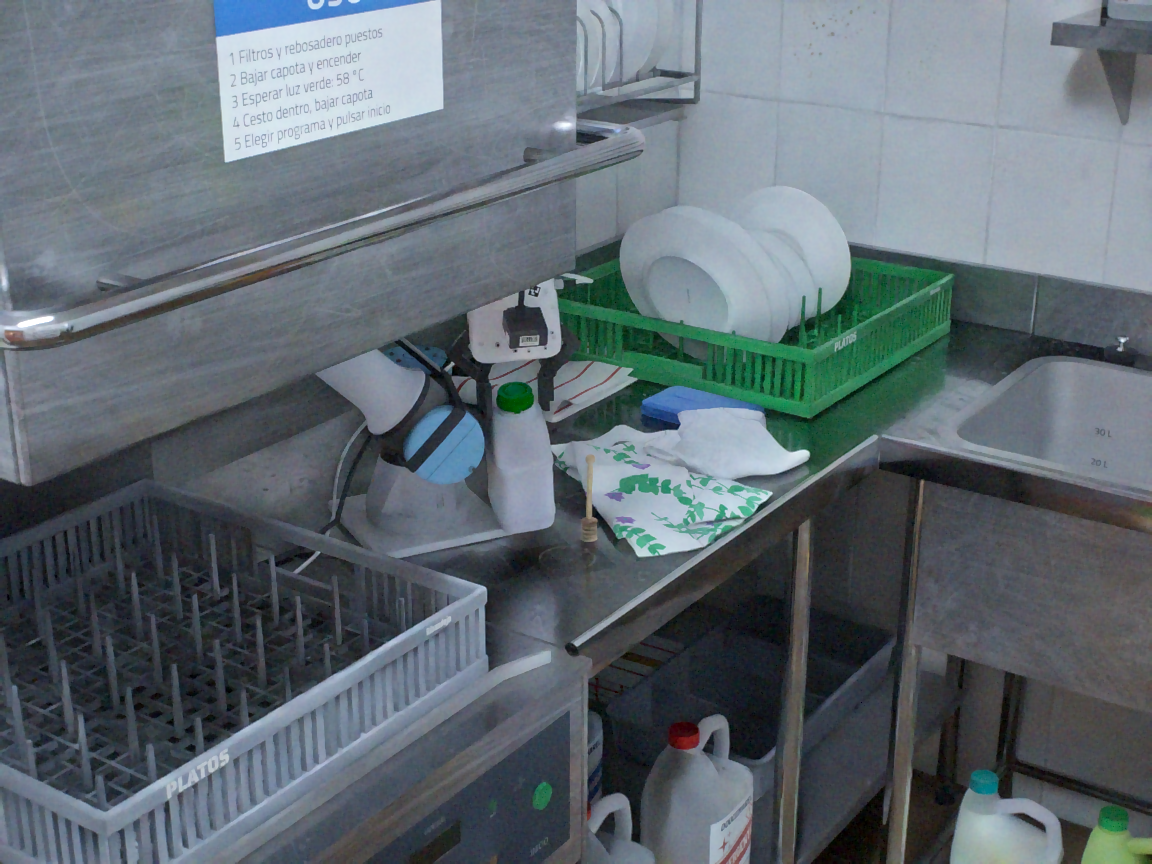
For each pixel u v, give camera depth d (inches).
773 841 100.72
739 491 86.23
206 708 66.70
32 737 64.78
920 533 96.05
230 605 75.14
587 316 103.67
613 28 95.87
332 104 51.97
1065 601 91.12
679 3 119.79
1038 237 110.46
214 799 57.87
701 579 79.86
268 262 47.39
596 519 81.92
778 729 98.07
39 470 45.64
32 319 41.71
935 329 109.88
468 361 75.97
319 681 68.65
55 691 67.89
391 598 71.71
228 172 49.04
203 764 56.90
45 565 74.89
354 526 82.30
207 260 46.23
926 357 107.33
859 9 112.70
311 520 84.11
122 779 62.22
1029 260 111.26
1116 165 106.30
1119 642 90.06
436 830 64.59
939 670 124.57
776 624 126.23
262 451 92.41
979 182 111.59
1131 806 115.72
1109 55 99.26
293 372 53.11
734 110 120.22
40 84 43.06
